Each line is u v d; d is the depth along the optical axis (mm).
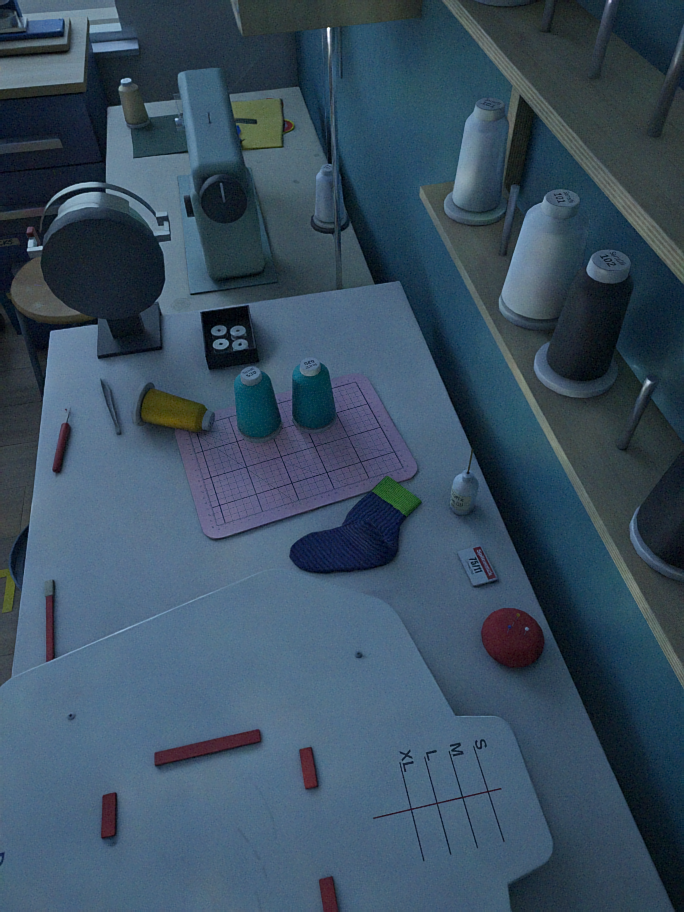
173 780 632
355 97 1505
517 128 707
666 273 528
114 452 955
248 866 588
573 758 683
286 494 897
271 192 1621
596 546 722
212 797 622
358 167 1599
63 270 984
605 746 792
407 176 1198
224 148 1251
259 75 2316
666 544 424
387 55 1197
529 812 608
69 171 1970
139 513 887
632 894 612
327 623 727
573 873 622
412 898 570
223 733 658
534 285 566
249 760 641
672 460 498
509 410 902
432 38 958
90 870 590
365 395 1010
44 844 603
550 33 516
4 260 2135
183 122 1470
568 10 543
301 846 596
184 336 1111
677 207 363
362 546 830
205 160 1225
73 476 929
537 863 584
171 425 952
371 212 1541
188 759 644
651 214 359
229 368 1059
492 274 648
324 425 963
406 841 596
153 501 899
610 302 483
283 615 734
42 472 935
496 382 932
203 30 2186
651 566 441
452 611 787
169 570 831
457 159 937
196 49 2222
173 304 1358
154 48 2197
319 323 1124
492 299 624
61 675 699
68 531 872
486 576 810
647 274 552
